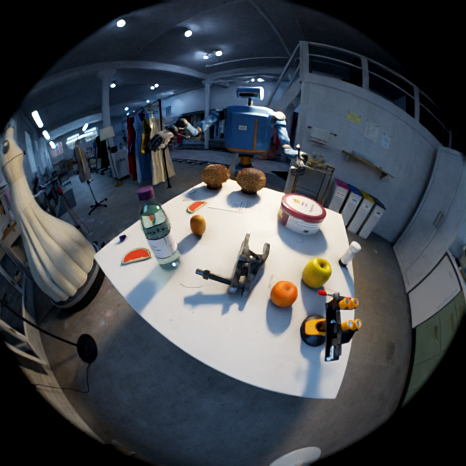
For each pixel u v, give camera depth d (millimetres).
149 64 1648
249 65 2595
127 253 370
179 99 6495
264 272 357
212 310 278
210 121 864
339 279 330
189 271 351
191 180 2781
